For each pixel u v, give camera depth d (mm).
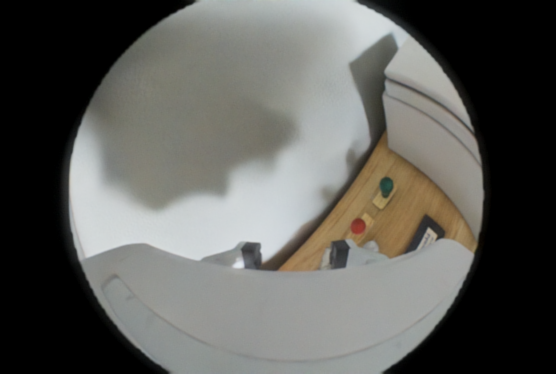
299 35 83
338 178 272
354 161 275
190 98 85
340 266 79
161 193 113
